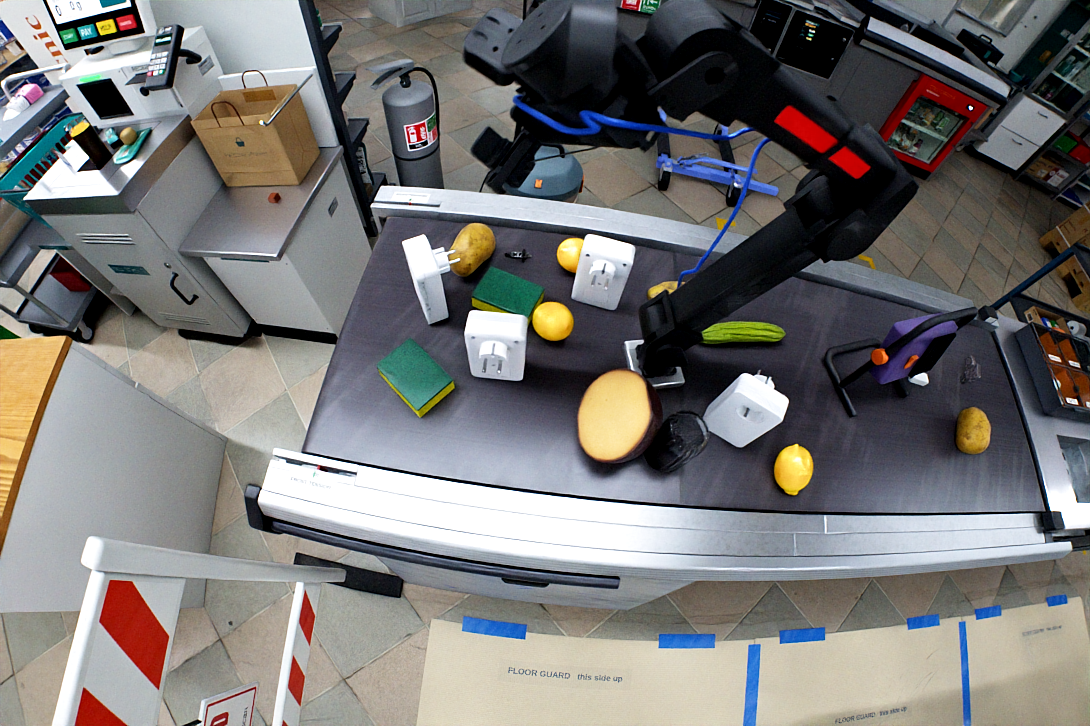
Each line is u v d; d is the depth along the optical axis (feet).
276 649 3.655
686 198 7.044
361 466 1.868
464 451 1.996
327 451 1.936
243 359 5.117
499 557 1.768
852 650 3.966
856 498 2.000
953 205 8.445
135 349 5.028
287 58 3.579
